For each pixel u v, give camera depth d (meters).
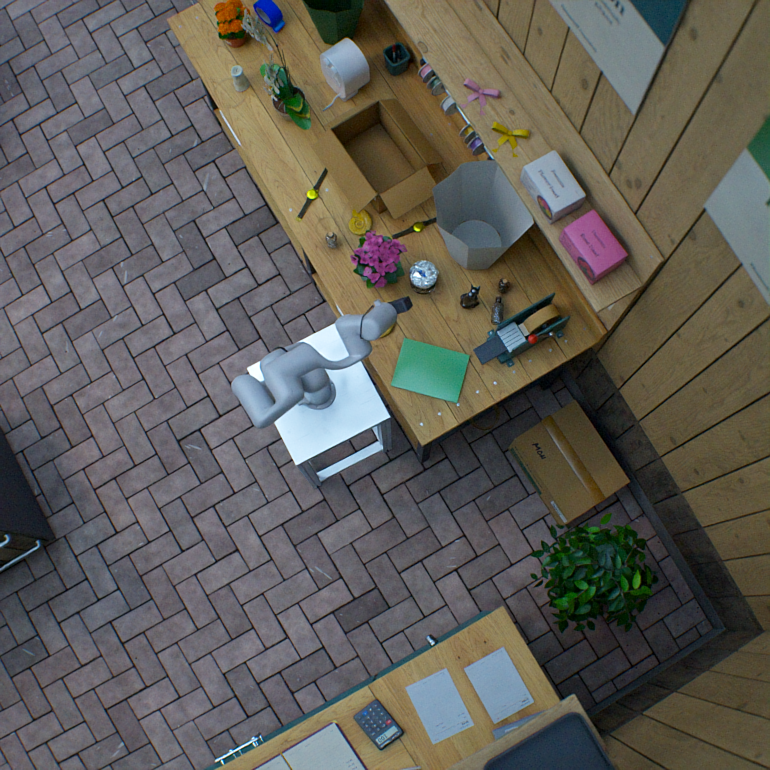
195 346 4.587
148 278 4.650
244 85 3.830
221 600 4.368
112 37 4.898
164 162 4.760
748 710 2.850
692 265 2.678
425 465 4.475
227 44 3.893
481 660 3.415
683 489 3.755
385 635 4.335
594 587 3.644
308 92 3.847
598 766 2.770
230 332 4.599
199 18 3.918
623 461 4.320
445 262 3.711
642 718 3.554
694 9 1.978
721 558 3.742
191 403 4.535
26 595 4.372
